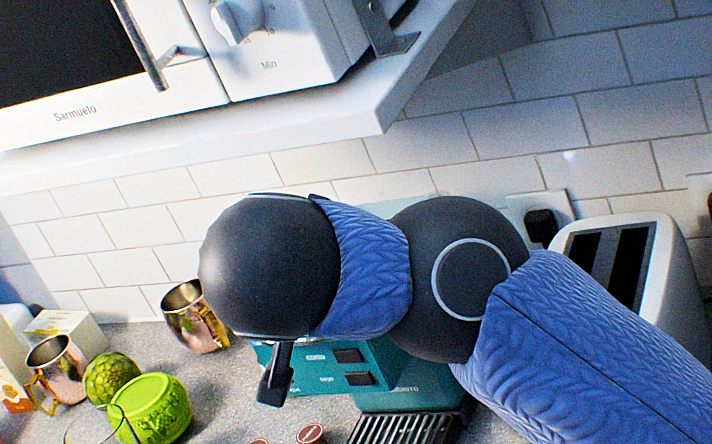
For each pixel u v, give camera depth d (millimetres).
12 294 1973
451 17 982
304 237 528
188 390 1598
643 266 1105
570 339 535
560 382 536
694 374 556
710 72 1162
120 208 1683
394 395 1297
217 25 863
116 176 1005
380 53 937
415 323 541
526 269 541
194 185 1588
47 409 1706
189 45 915
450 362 565
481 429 1283
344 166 1456
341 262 539
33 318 1917
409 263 535
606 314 546
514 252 547
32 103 1036
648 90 1209
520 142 1323
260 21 862
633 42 1179
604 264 1135
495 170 1364
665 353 553
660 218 1166
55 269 1850
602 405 534
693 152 1234
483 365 543
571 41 1210
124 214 1688
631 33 1173
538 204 1359
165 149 958
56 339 1696
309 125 879
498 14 1141
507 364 539
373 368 1121
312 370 1157
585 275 567
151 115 983
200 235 1649
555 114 1279
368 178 1453
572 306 540
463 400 1294
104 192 1675
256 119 923
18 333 1878
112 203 1683
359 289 533
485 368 543
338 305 537
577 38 1205
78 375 1650
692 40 1148
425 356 561
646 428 535
